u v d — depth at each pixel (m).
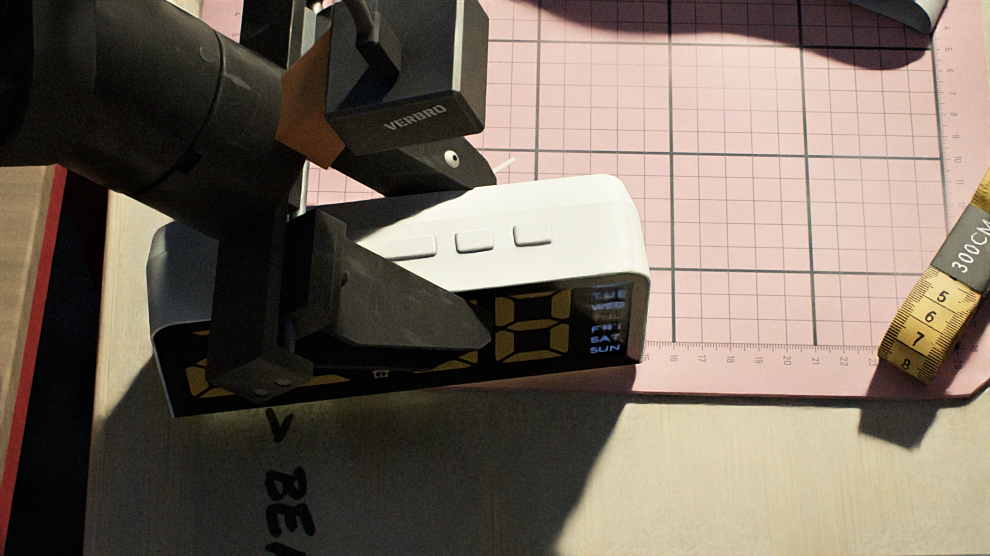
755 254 0.840
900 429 0.808
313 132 0.685
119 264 0.842
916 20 0.890
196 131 0.674
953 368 0.817
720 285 0.834
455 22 0.662
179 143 0.673
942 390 0.812
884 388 0.813
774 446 0.805
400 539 0.788
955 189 0.854
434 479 0.799
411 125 0.665
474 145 0.864
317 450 0.805
